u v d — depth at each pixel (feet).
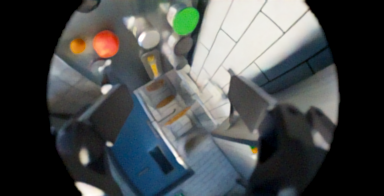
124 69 1.321
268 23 0.665
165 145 4.728
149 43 0.907
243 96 0.174
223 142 3.840
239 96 0.189
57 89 2.020
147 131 4.769
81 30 0.479
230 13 0.903
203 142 2.221
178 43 1.321
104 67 0.970
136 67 1.476
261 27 0.746
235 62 1.307
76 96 3.156
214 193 4.059
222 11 0.960
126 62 1.241
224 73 1.637
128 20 0.768
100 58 0.869
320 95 0.335
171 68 2.266
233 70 1.425
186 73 3.022
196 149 1.987
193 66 2.405
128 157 4.121
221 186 4.251
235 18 0.902
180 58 1.765
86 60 0.743
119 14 0.647
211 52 1.595
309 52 0.488
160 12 0.922
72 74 2.354
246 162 2.929
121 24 0.752
